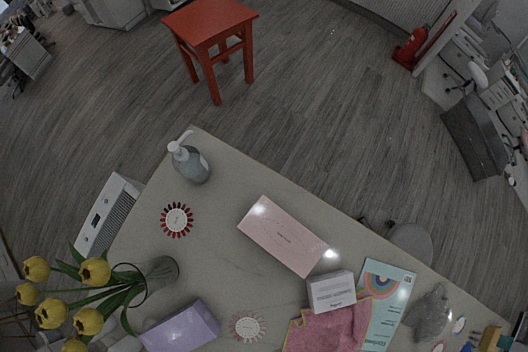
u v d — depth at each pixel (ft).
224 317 1.603
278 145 4.698
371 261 1.708
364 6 5.621
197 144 1.950
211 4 3.143
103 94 5.050
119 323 1.532
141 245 1.725
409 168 4.647
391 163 4.663
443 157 4.757
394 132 4.864
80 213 4.246
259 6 5.954
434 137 4.891
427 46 4.495
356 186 4.516
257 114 4.870
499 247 4.114
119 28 5.343
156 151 4.632
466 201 4.473
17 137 4.784
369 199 4.453
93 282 0.576
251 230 1.557
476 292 3.820
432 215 4.378
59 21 6.757
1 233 3.848
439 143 4.854
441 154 4.776
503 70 3.551
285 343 1.543
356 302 1.464
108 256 1.686
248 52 3.994
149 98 4.977
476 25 4.036
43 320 0.423
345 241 1.767
